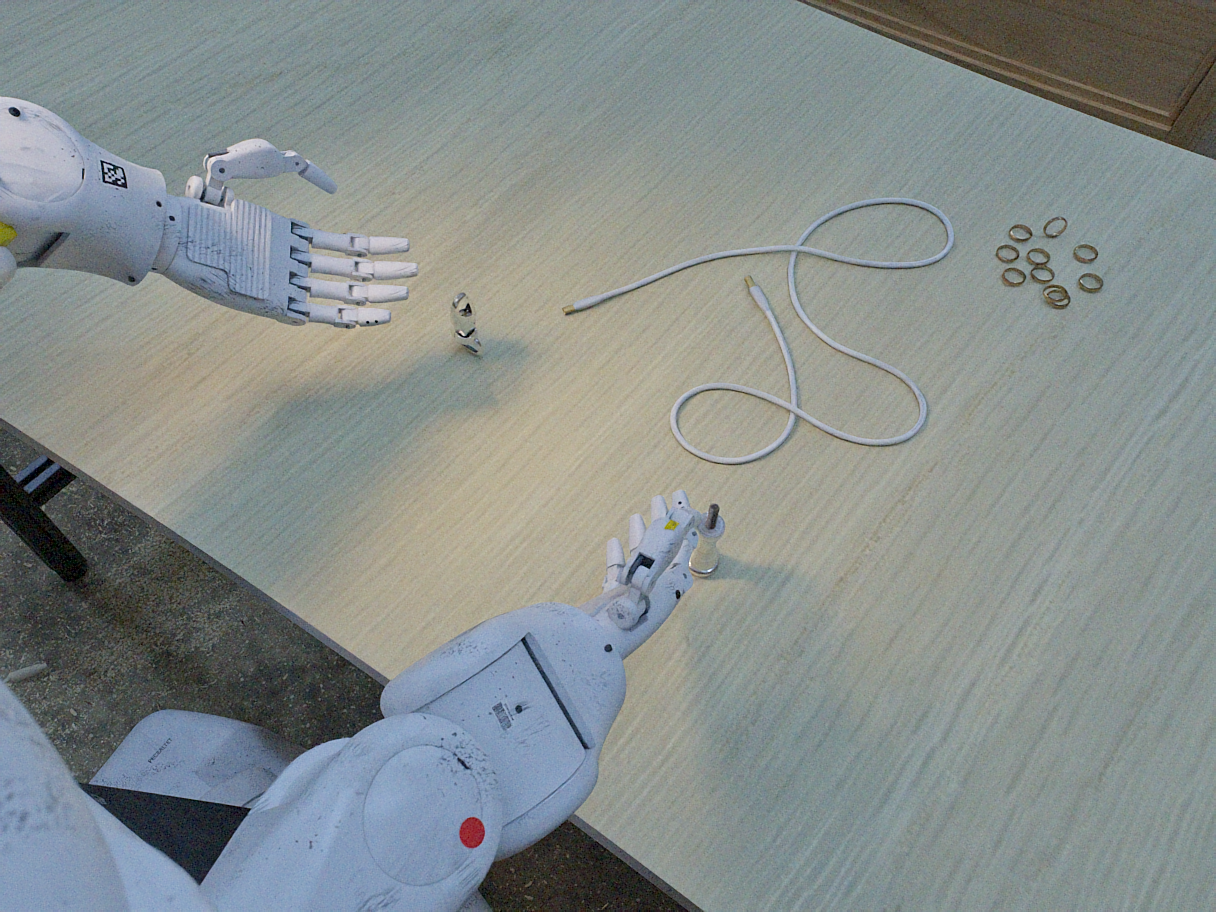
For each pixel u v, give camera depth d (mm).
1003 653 794
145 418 888
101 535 1681
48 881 183
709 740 753
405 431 887
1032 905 705
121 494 849
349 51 1139
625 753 747
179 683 1557
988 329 959
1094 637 804
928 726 763
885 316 965
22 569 1649
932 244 1013
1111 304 976
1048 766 752
